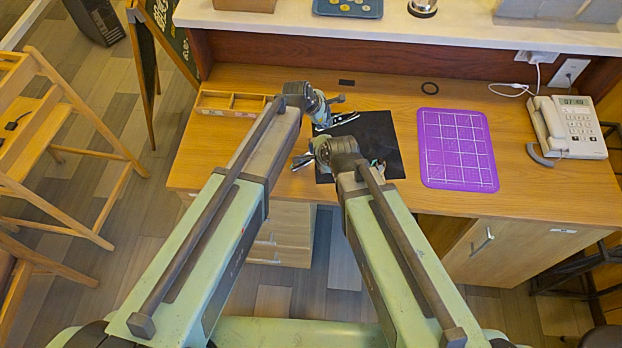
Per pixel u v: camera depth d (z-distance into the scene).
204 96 1.215
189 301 0.411
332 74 1.278
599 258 1.232
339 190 0.632
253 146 0.581
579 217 0.999
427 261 0.464
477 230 1.117
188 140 1.128
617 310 1.456
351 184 0.600
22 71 1.239
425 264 0.460
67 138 2.068
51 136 1.410
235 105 1.196
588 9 0.980
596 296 1.534
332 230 1.787
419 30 1.004
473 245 1.195
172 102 2.211
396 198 0.556
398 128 1.156
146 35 1.731
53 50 2.444
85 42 2.487
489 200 1.025
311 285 1.650
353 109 1.196
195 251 0.456
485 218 1.021
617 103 1.547
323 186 1.046
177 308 0.404
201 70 1.215
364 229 0.513
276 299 1.617
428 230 1.552
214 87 1.243
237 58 1.288
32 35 2.522
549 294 1.584
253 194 0.539
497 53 1.166
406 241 0.454
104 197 1.876
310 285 1.650
